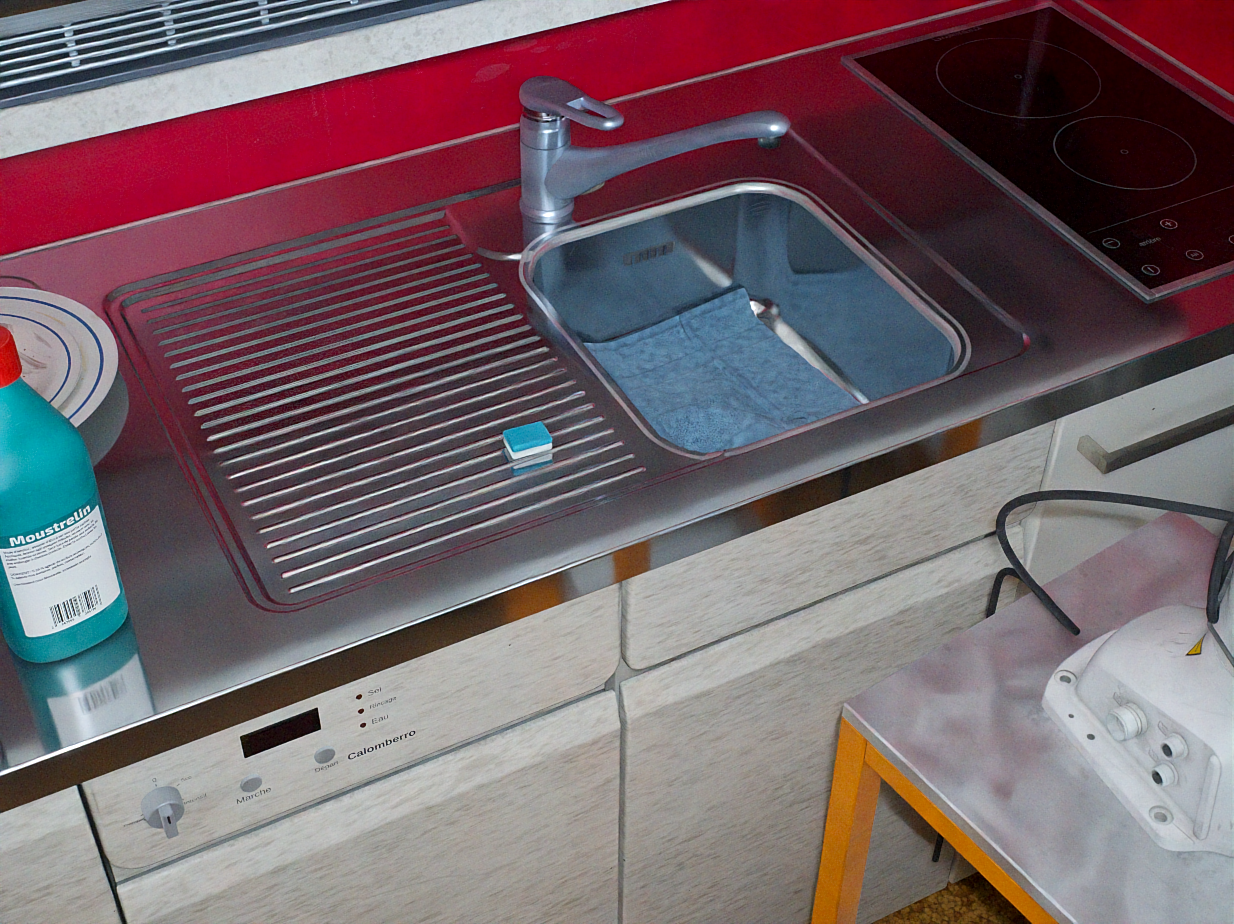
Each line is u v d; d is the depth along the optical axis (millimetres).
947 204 1685
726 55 1872
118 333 1522
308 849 1393
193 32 1116
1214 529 1799
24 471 1113
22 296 1518
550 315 1558
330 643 1239
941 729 1255
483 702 1383
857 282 1655
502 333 1534
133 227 1643
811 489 1389
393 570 1303
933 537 1552
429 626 1266
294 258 1623
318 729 1304
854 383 1697
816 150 1761
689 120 1804
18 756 1159
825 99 1839
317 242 1635
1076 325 1537
